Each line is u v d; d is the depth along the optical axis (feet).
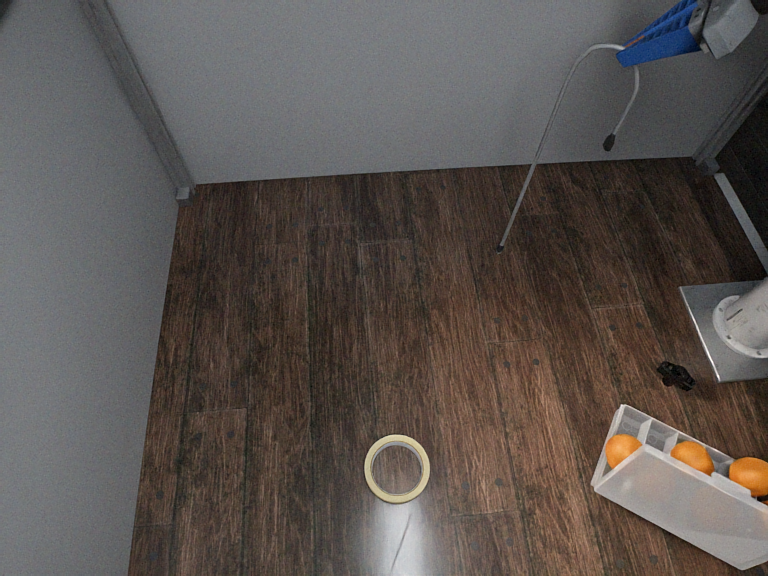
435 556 2.245
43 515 1.652
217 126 2.923
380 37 2.509
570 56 2.700
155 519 2.308
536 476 2.424
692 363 2.726
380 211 3.240
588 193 3.336
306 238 3.128
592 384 2.663
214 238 3.123
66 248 1.925
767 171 6.811
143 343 2.568
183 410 2.573
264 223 3.184
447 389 2.644
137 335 2.504
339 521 2.316
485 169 3.434
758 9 1.362
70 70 2.020
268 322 2.833
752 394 2.636
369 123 3.012
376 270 3.014
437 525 2.311
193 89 2.679
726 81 2.931
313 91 2.767
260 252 3.072
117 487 2.174
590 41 2.624
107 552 2.037
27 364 1.642
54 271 1.835
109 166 2.323
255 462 2.447
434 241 3.125
